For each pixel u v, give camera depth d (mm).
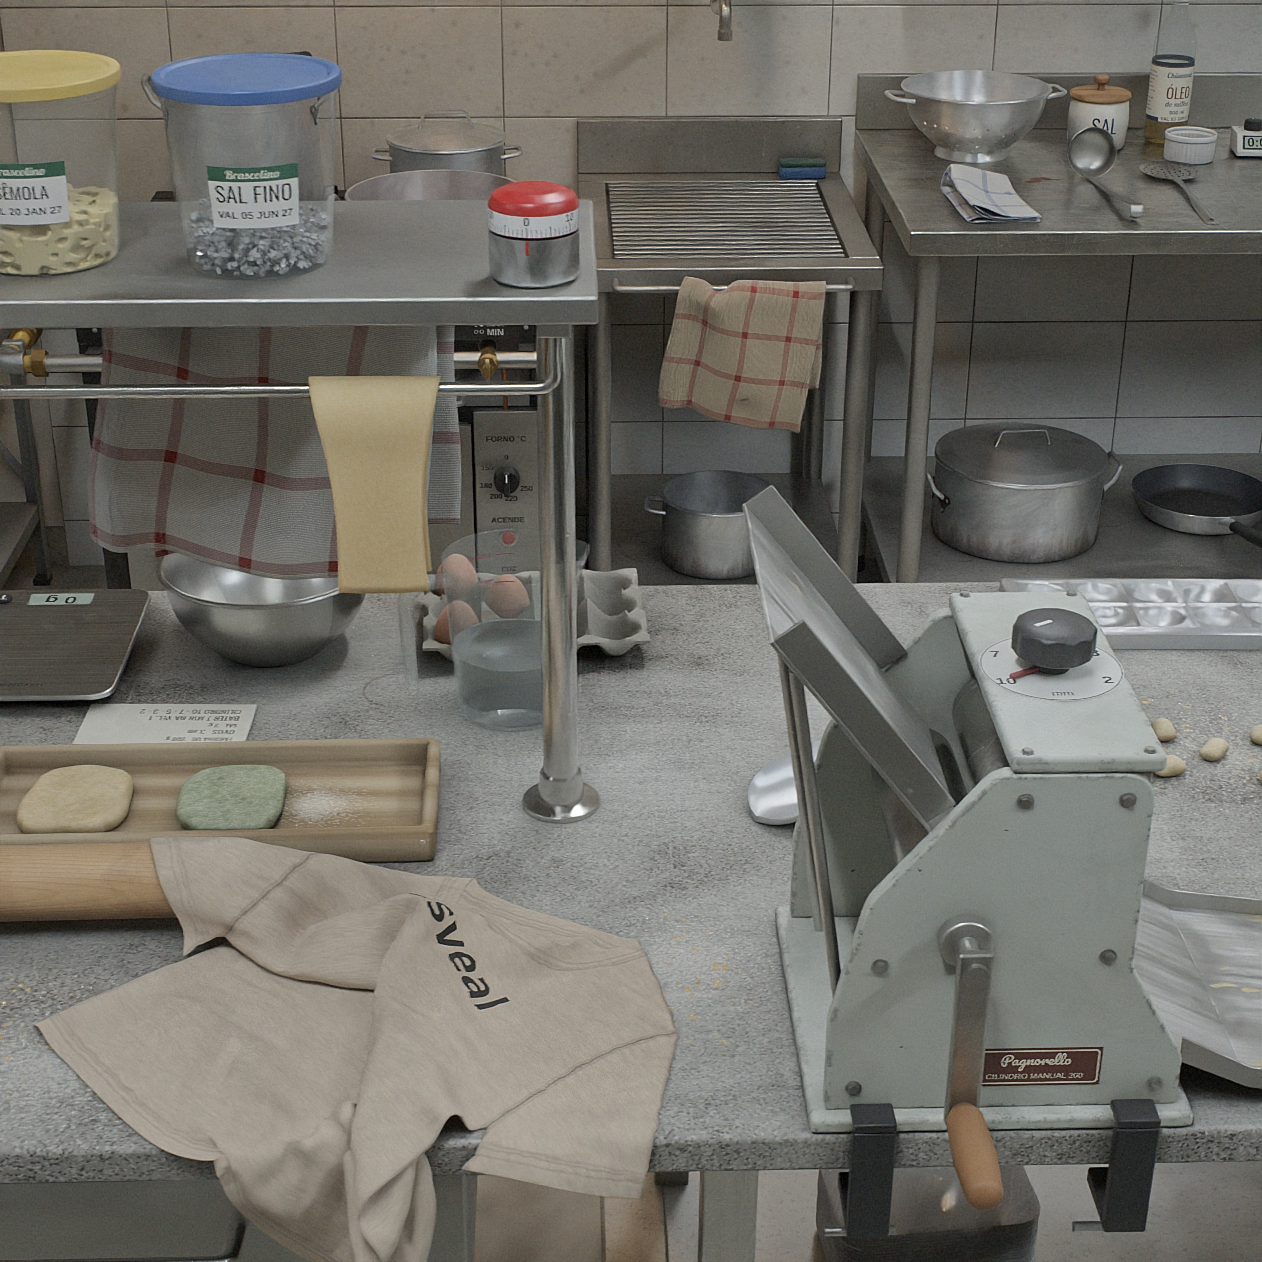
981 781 1284
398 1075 1388
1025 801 1276
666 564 3840
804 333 3420
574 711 1700
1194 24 3886
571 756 1715
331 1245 1393
